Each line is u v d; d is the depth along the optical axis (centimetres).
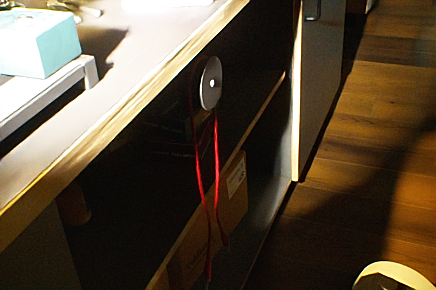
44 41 50.7
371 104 208.4
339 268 139.2
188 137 104.4
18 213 42.6
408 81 222.0
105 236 91.0
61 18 52.8
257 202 149.7
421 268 137.3
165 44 66.1
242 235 139.0
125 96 55.5
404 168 172.9
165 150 106.1
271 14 132.6
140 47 65.8
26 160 46.5
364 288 106.9
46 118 52.5
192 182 102.0
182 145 104.4
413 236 147.0
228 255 133.4
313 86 158.4
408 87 217.7
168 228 91.6
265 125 151.4
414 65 233.9
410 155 178.6
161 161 108.0
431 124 193.5
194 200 97.4
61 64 53.6
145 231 91.4
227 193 131.5
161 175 104.6
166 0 76.9
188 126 103.4
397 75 227.2
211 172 104.3
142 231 91.4
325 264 140.7
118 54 64.5
